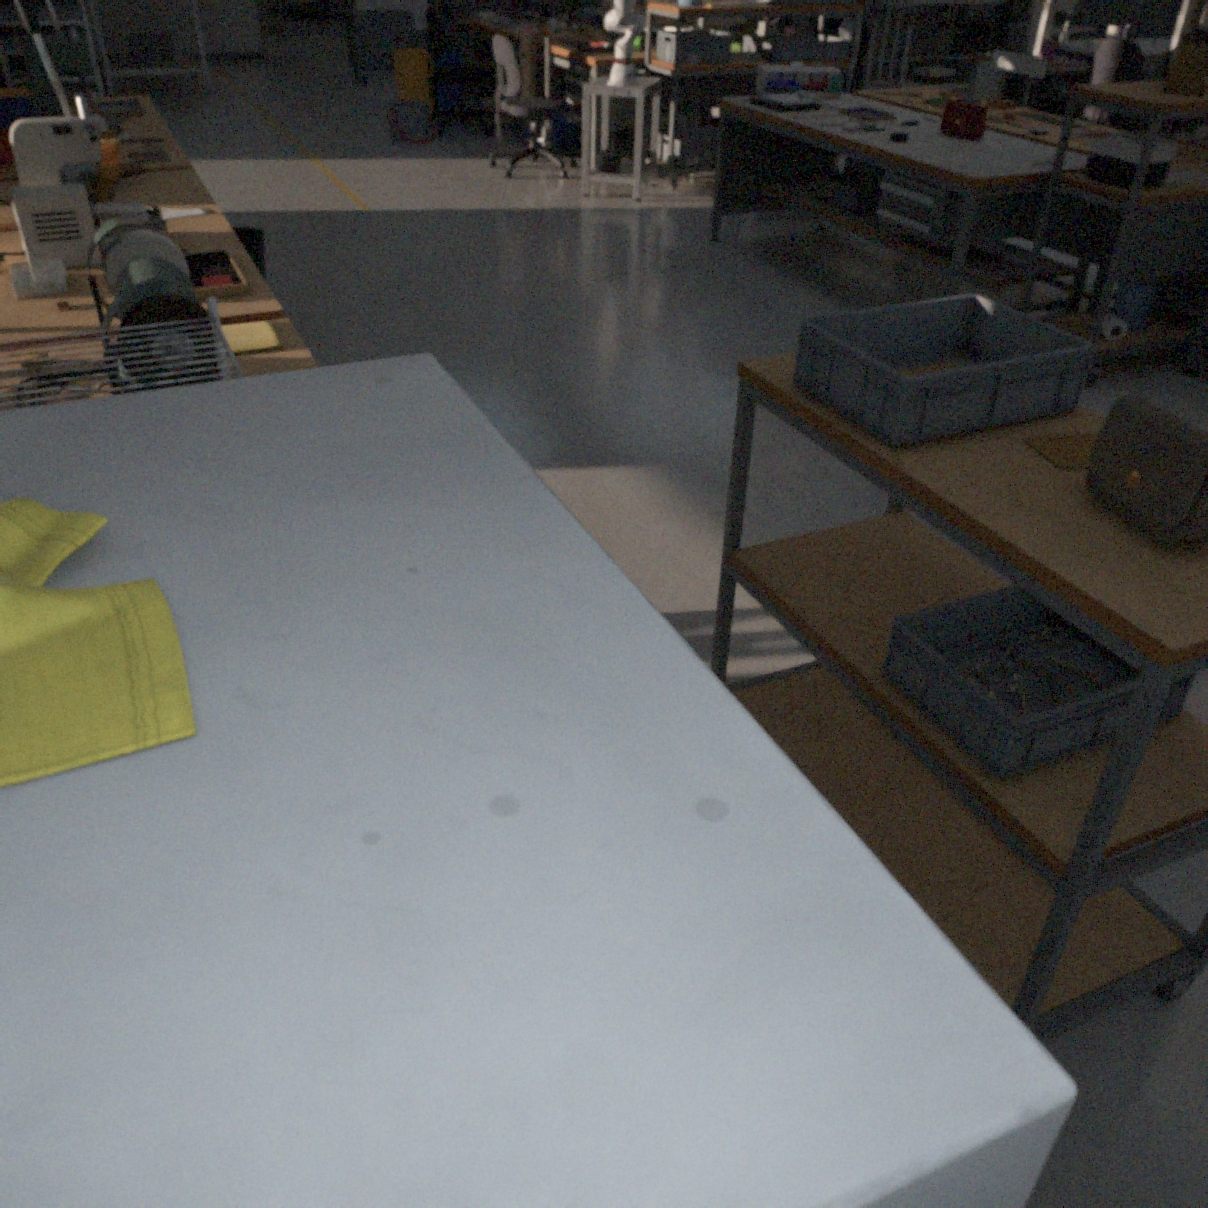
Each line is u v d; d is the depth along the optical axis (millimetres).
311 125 8914
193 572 579
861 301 5331
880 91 6124
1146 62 7636
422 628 539
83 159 2604
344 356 4559
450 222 6423
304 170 7506
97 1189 305
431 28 8280
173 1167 311
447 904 393
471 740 469
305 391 788
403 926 385
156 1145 316
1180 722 1773
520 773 452
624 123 7421
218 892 396
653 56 7219
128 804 432
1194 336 4589
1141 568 1412
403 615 549
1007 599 1893
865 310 1901
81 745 457
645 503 3519
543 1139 320
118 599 550
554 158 7448
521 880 404
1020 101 8440
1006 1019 358
